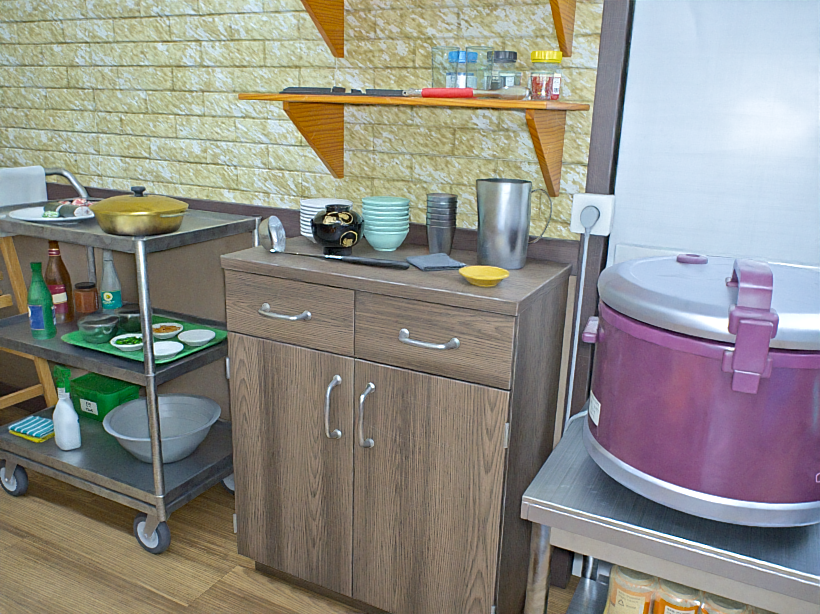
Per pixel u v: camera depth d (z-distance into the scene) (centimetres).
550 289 145.4
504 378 131.9
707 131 142.9
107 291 213.8
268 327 155.5
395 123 174.5
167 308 226.3
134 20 204.4
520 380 137.1
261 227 158.1
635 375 103.9
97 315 196.5
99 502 213.6
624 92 162.6
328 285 145.8
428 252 166.6
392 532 153.3
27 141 238.0
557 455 125.2
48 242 245.5
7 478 212.4
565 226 161.0
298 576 170.0
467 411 137.3
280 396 158.7
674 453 100.9
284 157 191.6
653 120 147.1
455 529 145.4
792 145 136.7
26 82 231.3
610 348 109.2
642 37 144.3
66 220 184.9
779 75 135.0
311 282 147.8
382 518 153.6
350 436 152.2
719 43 138.3
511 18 155.2
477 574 145.5
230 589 177.4
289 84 185.4
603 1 146.6
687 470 100.3
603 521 106.6
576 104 141.5
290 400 157.7
